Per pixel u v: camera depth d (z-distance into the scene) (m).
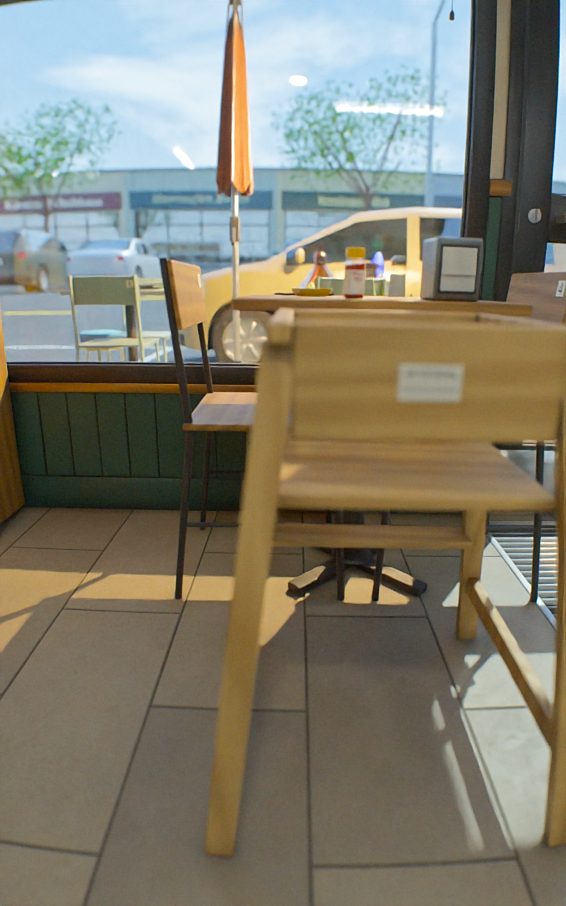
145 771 0.808
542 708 0.723
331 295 1.467
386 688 1.008
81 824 0.706
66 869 0.635
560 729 0.640
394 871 0.654
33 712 0.913
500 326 0.558
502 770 0.813
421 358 0.566
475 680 1.026
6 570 1.394
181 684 1.009
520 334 0.558
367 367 0.569
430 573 1.431
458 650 1.118
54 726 0.886
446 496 0.626
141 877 0.635
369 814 0.743
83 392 1.694
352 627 1.197
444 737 0.887
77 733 0.875
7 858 0.638
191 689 0.997
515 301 1.387
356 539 1.010
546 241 1.556
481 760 0.837
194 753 0.849
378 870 0.656
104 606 1.254
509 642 0.871
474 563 1.060
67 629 1.160
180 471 1.772
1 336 1.609
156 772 0.807
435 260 1.015
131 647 1.111
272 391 0.577
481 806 0.749
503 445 1.746
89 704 0.944
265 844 0.694
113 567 1.433
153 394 1.697
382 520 1.251
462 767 0.823
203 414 1.268
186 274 1.230
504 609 1.266
